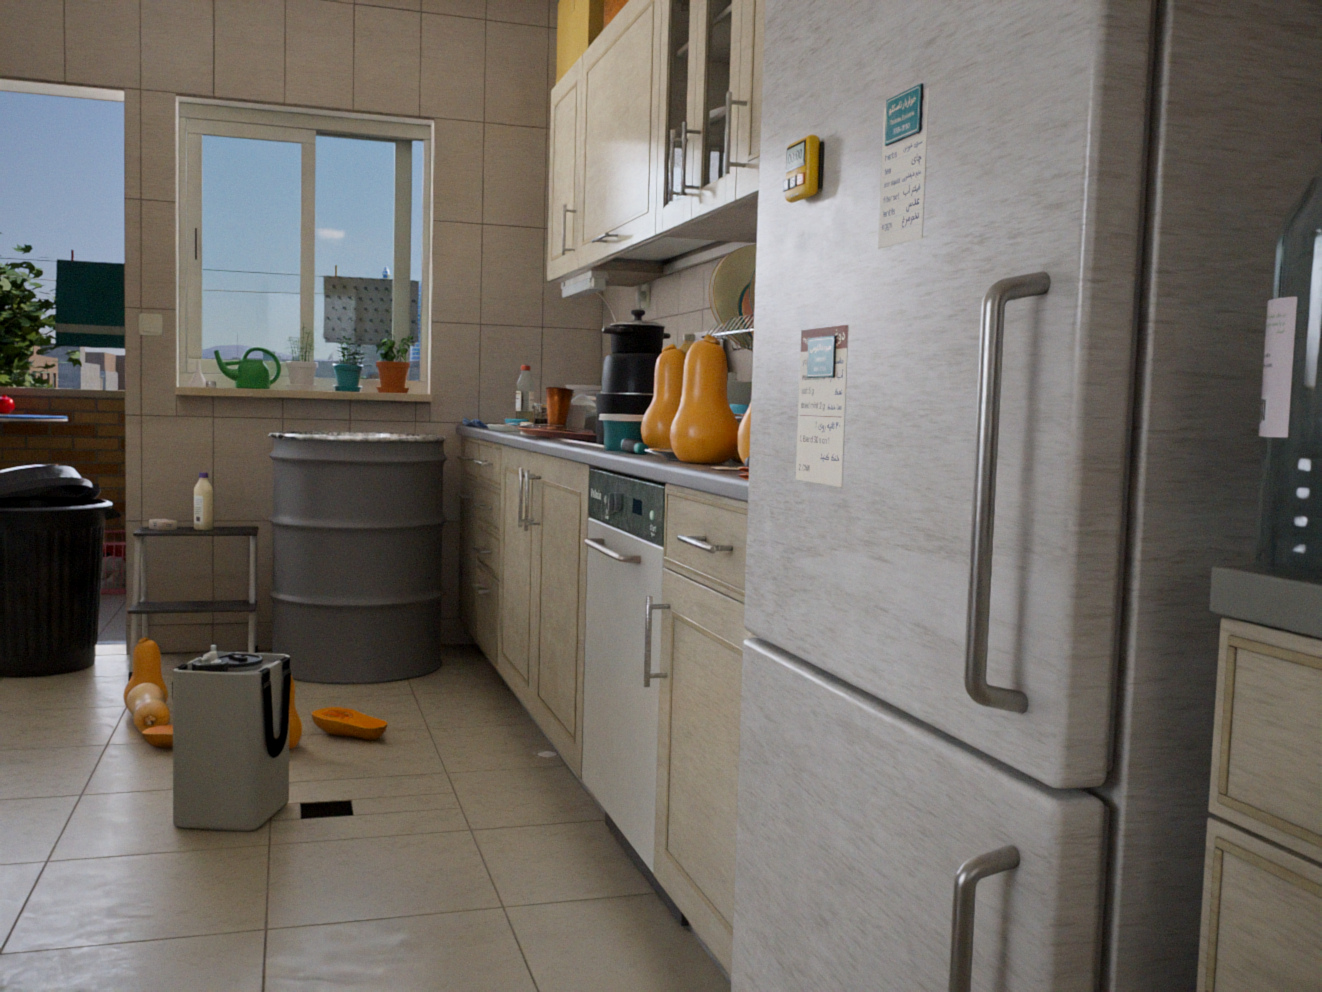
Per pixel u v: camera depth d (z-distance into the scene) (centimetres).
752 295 251.8
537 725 376.2
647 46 327.2
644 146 329.4
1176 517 96.2
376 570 425.2
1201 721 98.6
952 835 109.5
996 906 102.7
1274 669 85.0
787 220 146.6
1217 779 90.2
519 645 365.9
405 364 481.8
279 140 473.4
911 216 117.3
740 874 160.4
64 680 418.8
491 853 270.6
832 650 133.8
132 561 460.6
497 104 486.5
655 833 230.3
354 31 468.6
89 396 641.4
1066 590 94.2
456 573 496.8
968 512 107.3
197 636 469.6
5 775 314.8
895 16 120.8
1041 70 97.2
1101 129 91.5
